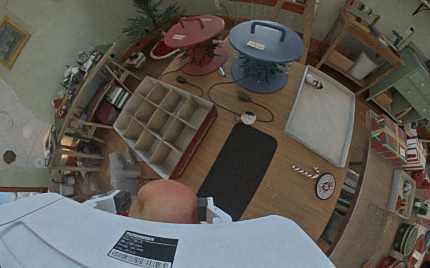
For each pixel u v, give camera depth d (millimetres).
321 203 243
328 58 895
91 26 875
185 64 433
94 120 1571
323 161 276
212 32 292
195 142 310
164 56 1595
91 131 1087
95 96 1165
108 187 1161
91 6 690
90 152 1129
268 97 363
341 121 289
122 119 377
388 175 171
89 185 1234
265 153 318
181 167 305
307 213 245
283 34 221
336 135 283
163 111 361
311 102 329
